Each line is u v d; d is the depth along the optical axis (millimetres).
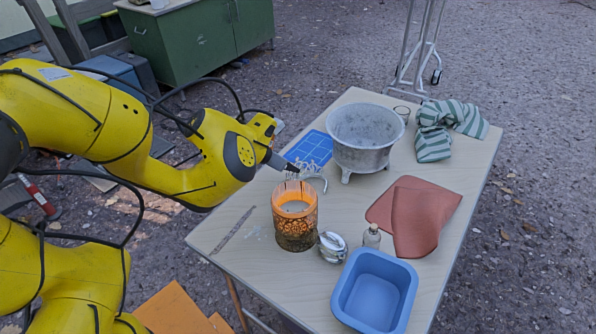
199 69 2642
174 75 2468
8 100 370
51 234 473
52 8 3761
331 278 718
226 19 2687
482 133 1070
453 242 774
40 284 446
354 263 668
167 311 878
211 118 641
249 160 644
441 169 958
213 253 773
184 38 2424
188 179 654
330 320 651
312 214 703
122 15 2401
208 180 629
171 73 2472
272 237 804
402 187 907
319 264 744
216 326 1319
